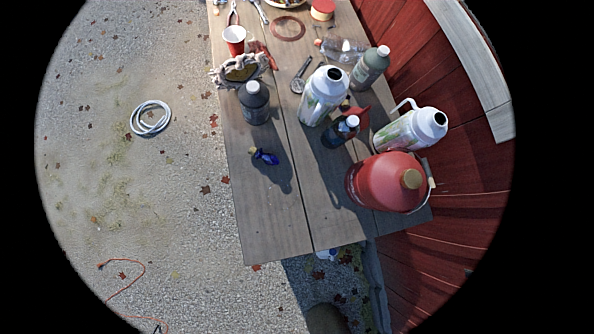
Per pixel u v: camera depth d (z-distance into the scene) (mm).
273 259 607
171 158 1547
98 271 1298
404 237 940
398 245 1009
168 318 1247
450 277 653
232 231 1431
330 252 1184
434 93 654
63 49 1798
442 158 670
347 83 512
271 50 800
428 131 485
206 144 1588
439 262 721
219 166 1547
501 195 447
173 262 1357
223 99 737
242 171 673
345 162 694
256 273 1364
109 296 1251
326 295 1337
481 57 435
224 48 795
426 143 506
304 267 1385
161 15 1915
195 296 1303
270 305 1309
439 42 582
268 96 570
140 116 1627
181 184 1502
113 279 1293
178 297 1294
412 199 484
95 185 1467
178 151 1565
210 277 1343
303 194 661
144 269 1327
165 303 1276
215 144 1590
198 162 1549
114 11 1931
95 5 1968
